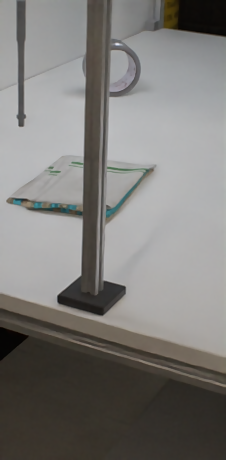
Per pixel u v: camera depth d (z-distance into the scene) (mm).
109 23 912
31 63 1923
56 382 1922
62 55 2038
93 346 1032
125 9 2280
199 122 1674
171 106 1762
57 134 1585
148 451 1364
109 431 1771
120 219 1256
